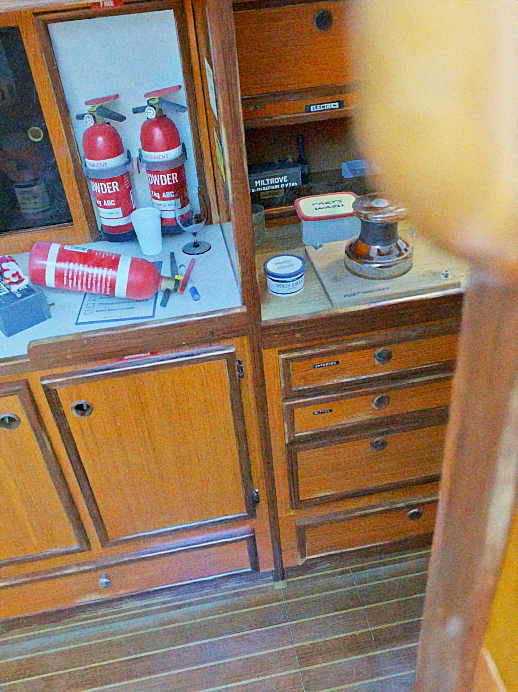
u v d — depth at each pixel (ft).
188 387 4.153
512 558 0.754
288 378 4.231
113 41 4.272
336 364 4.265
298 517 5.192
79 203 4.769
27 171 4.863
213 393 4.220
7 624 5.216
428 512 5.394
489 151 0.201
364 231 4.320
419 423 4.712
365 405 4.534
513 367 0.618
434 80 0.194
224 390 4.222
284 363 4.151
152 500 4.708
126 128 4.612
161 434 4.347
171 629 5.491
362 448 4.788
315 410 4.475
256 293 3.880
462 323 0.722
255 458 4.707
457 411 0.777
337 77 4.595
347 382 4.345
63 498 4.501
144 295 4.090
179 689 5.078
